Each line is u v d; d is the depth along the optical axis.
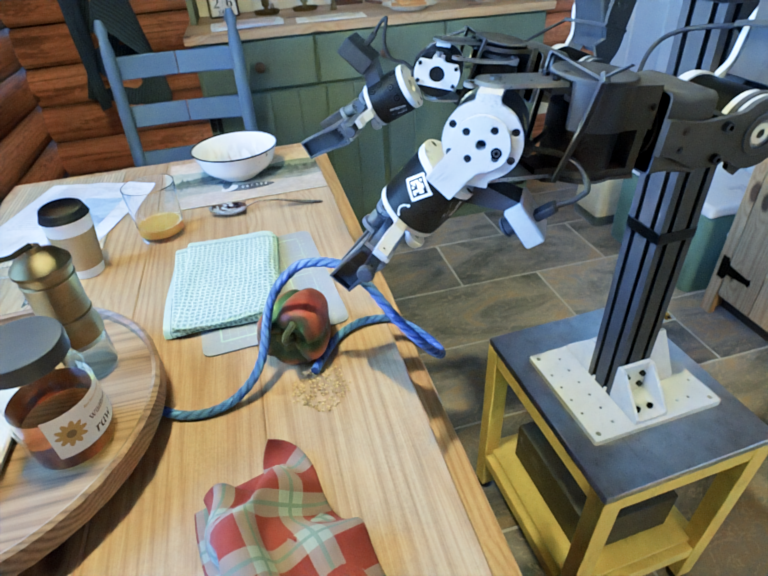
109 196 0.945
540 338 0.978
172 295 0.668
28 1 1.838
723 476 0.853
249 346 0.586
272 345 0.539
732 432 0.780
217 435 0.488
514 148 0.345
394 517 0.412
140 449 0.436
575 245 2.108
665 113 0.376
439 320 1.766
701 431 0.785
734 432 0.779
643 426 0.788
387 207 0.409
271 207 0.877
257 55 1.706
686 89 0.367
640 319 0.757
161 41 2.026
